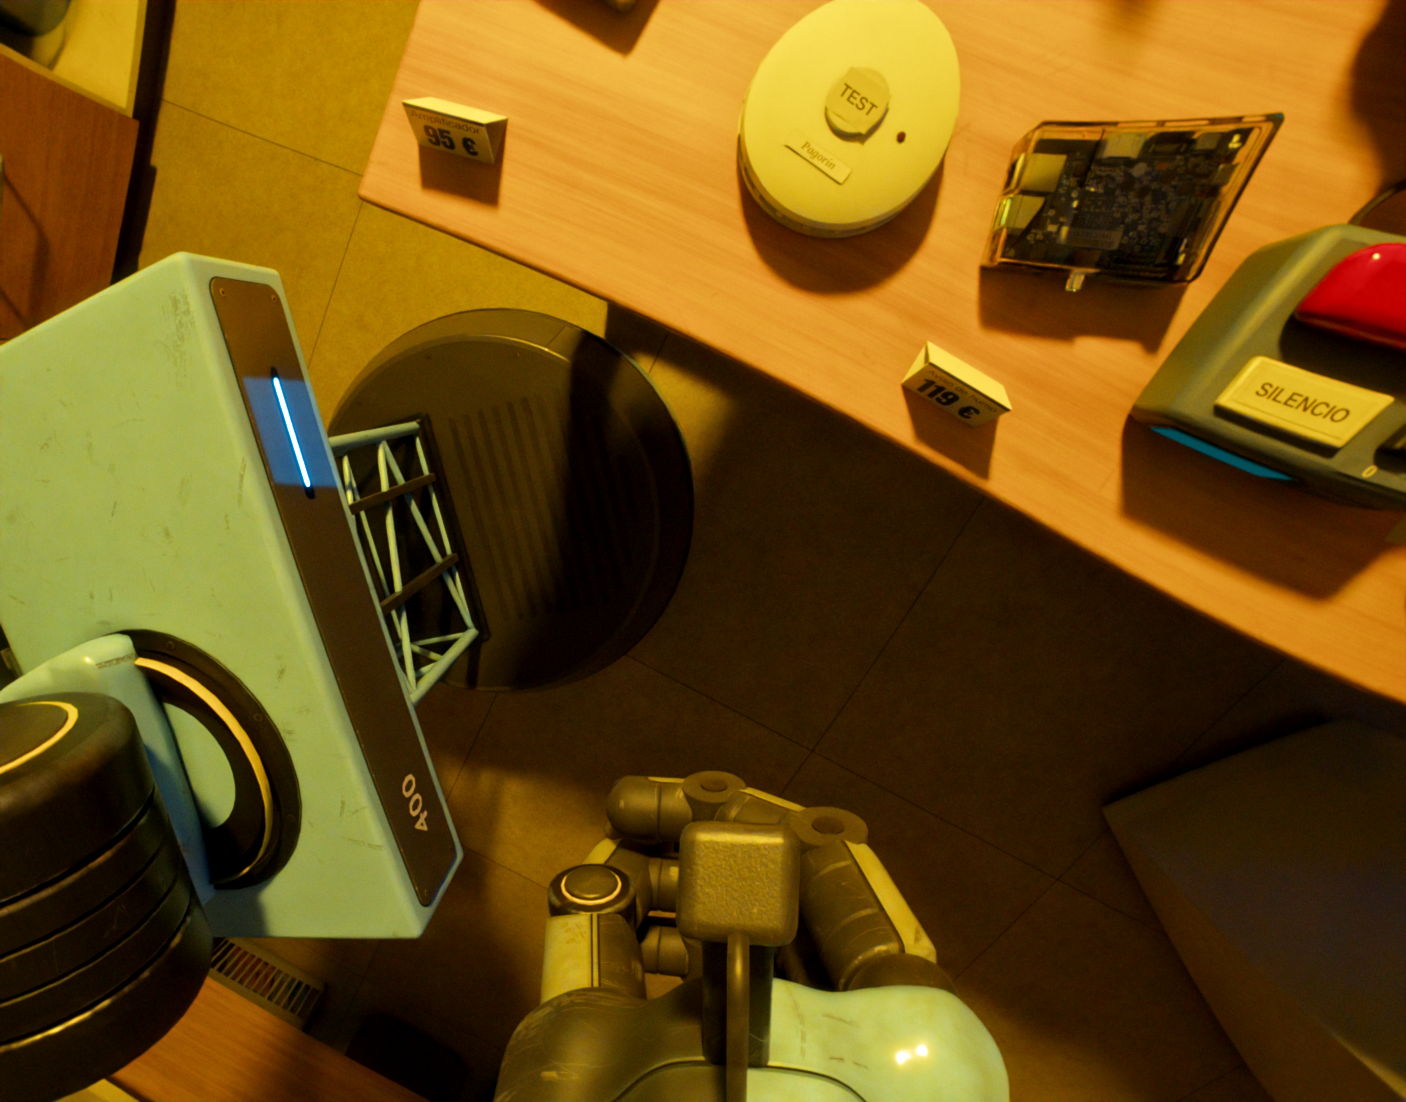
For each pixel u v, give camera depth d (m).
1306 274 0.298
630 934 0.217
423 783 0.410
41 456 0.329
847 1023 0.134
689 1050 0.129
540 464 1.003
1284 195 0.324
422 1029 1.953
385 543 1.080
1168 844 1.072
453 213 0.422
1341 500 0.342
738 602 1.307
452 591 1.049
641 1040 0.141
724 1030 0.121
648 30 0.360
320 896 0.387
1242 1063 1.384
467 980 1.831
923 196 0.358
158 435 0.308
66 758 0.245
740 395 1.177
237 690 0.347
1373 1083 0.762
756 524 1.249
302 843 0.375
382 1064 1.829
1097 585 1.132
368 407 1.033
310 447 0.350
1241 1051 1.329
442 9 0.379
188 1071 1.542
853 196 0.338
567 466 0.996
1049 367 0.372
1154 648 1.142
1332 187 0.320
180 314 0.285
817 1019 0.133
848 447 1.163
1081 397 0.373
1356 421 0.309
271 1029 1.720
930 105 0.315
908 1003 0.134
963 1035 0.129
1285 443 0.321
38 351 0.308
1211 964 1.093
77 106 1.038
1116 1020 1.419
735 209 0.384
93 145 1.094
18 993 0.232
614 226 0.404
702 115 0.370
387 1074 1.816
